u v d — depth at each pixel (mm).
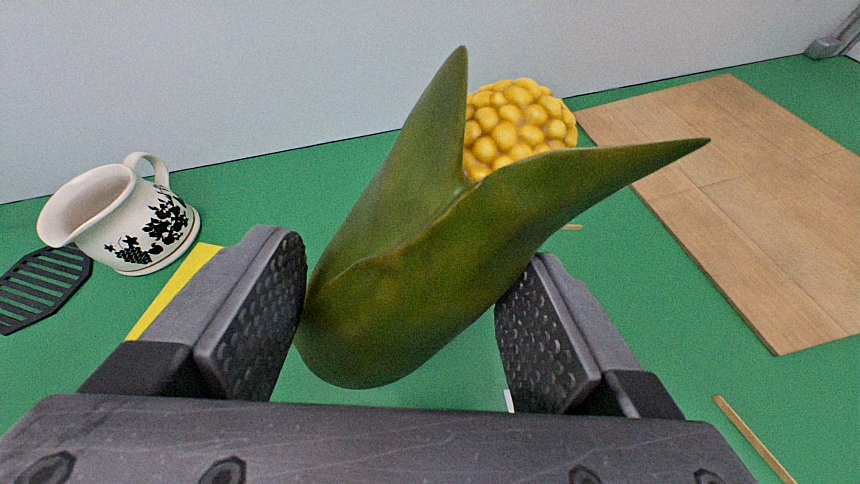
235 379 61
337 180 356
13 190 386
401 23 297
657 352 223
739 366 213
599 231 283
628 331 233
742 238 259
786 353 211
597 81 380
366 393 230
